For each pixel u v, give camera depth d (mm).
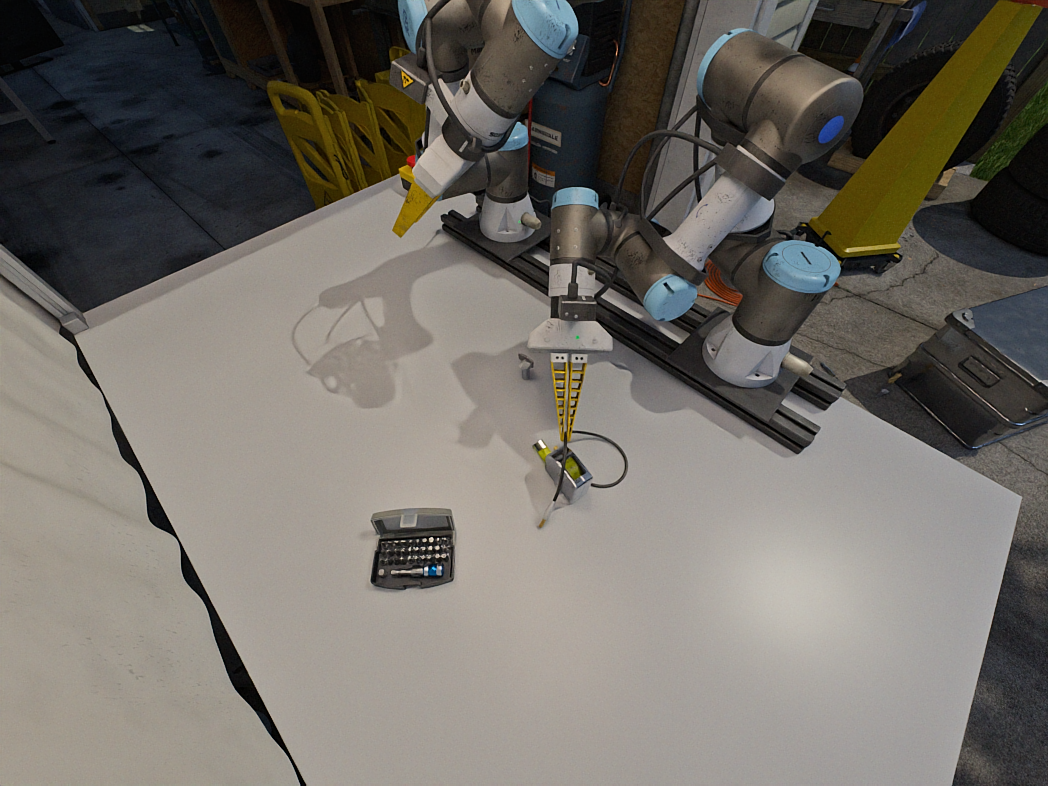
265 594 532
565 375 571
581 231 531
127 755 293
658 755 439
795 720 456
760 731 451
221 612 520
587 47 1629
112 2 4733
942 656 491
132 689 349
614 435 670
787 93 384
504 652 494
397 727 453
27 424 477
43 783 237
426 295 872
